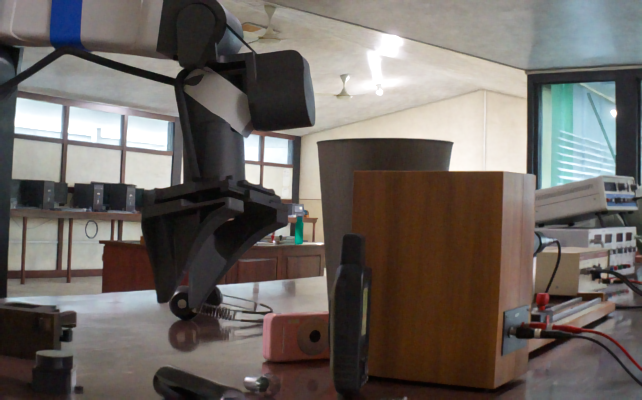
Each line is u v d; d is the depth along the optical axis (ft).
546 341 3.692
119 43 2.814
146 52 2.820
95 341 3.605
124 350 3.436
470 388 2.866
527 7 23.527
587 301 4.923
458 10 24.481
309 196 51.760
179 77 2.781
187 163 2.674
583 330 2.864
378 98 45.587
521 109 45.427
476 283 2.860
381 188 3.107
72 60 32.535
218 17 2.727
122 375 2.928
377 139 4.761
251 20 30.861
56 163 36.965
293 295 5.944
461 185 2.944
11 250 34.619
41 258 35.907
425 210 3.003
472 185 2.922
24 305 3.347
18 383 2.649
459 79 42.976
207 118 2.689
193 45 2.709
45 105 42.266
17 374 2.786
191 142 2.630
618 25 23.592
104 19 2.838
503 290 2.843
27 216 32.974
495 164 45.795
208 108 2.699
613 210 7.302
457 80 43.985
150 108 41.254
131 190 38.586
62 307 4.640
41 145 36.331
